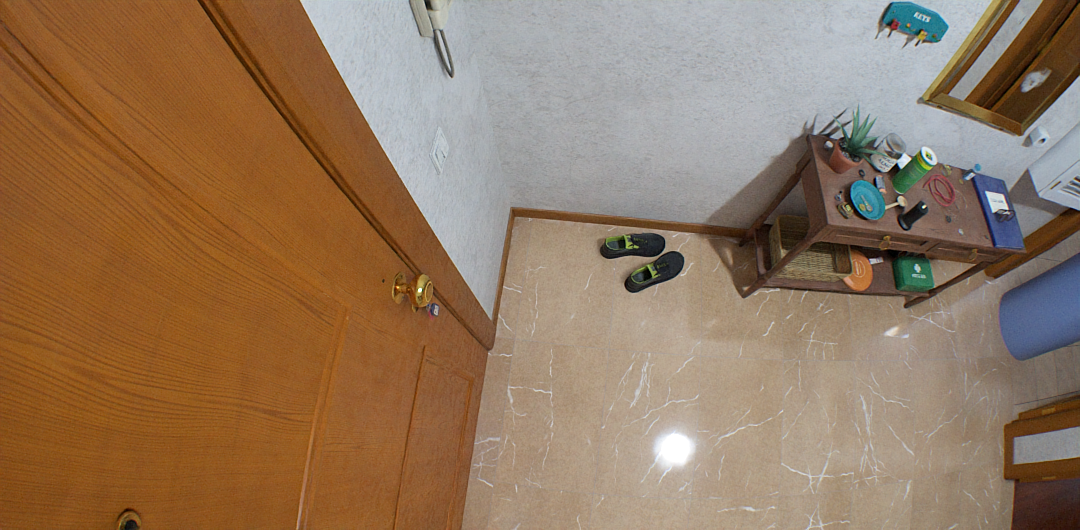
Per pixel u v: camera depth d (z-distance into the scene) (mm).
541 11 989
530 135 1472
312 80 448
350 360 637
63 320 184
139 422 249
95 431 201
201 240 335
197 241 330
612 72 1149
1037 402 1288
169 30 249
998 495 1143
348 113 541
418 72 790
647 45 1039
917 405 1462
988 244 965
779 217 1567
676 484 1482
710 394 1623
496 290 1806
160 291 286
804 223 1593
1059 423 909
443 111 962
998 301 1594
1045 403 1268
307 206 501
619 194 1747
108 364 224
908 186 1028
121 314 242
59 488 152
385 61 651
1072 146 716
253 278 417
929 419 1421
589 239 1953
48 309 171
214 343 355
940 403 1441
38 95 148
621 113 1302
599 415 1627
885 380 1541
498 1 974
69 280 191
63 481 158
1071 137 717
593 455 1561
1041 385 1321
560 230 1981
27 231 153
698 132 1320
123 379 238
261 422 425
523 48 1112
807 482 1411
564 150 1526
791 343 1674
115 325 235
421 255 879
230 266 379
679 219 1864
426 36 767
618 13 961
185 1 256
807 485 1405
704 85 1129
